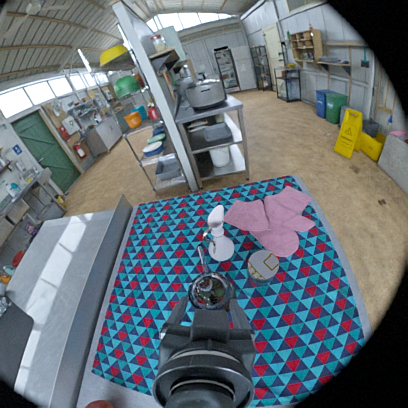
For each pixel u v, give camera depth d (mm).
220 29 5012
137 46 942
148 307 313
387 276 412
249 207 410
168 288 335
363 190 924
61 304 377
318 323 156
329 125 1824
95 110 4808
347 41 845
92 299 338
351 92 1332
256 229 343
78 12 1985
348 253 713
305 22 1403
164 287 340
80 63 4287
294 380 105
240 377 52
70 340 234
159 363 93
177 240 430
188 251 392
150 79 1128
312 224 287
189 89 1298
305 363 118
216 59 4560
